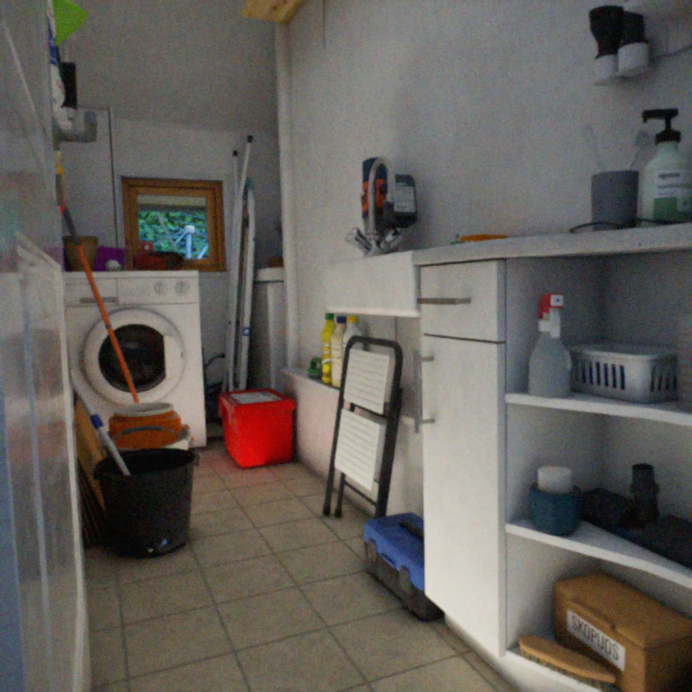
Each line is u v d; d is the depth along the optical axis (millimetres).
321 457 2371
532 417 1059
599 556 943
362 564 1632
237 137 3433
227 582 1551
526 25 1257
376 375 1741
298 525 1915
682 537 890
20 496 377
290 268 2723
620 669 951
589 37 1105
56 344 818
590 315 1095
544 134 1227
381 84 1869
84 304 2620
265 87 3282
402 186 1626
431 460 1245
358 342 2031
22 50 604
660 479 1016
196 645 1277
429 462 1253
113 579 1585
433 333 1208
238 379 3175
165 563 1670
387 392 1693
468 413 1111
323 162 2355
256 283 3195
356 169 2076
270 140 3509
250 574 1592
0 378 337
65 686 637
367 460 1734
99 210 3124
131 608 1435
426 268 1218
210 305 3441
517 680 1104
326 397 2280
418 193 1702
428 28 1603
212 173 3393
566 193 1181
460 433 1139
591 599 1018
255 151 3479
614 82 1024
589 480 1122
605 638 977
